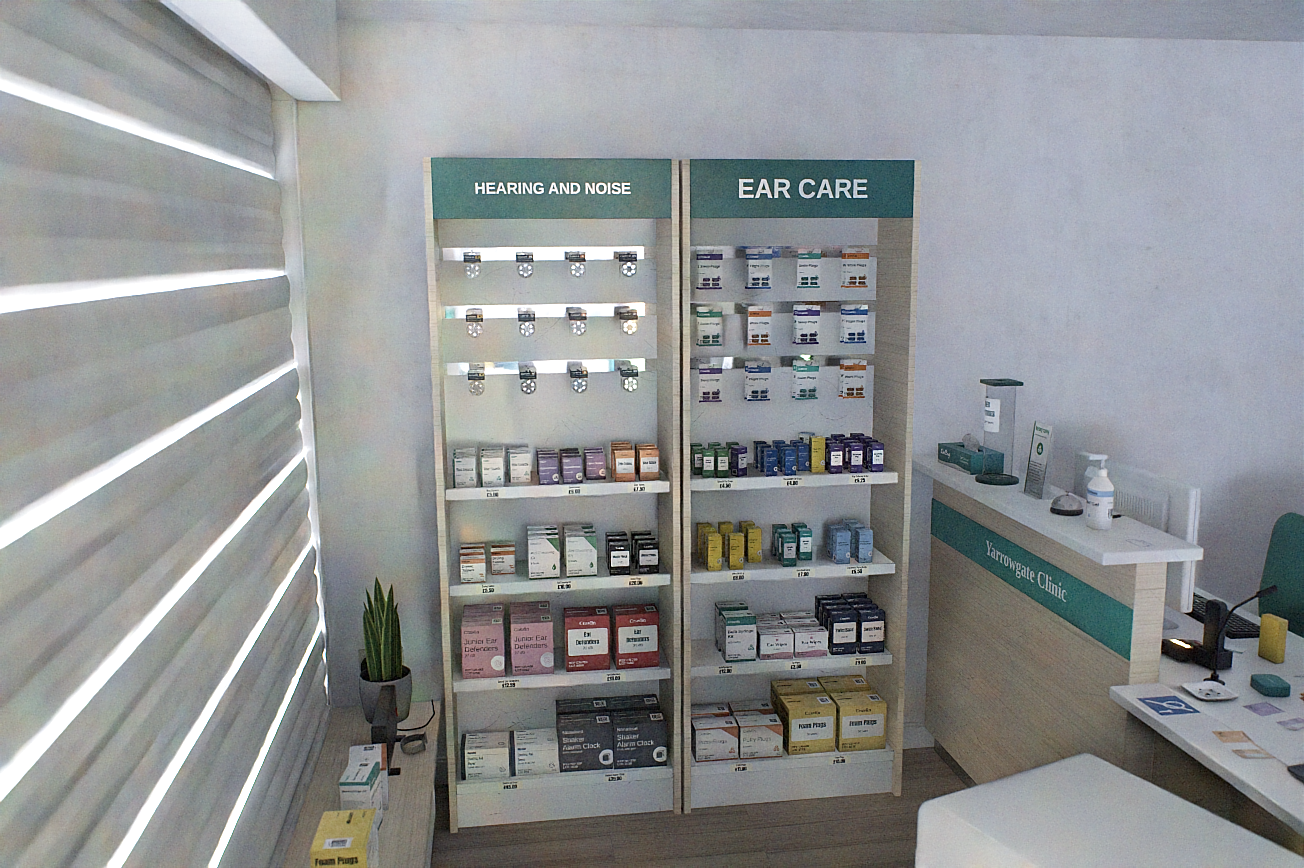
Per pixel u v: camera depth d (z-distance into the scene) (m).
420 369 3.541
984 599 3.475
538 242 3.498
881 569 3.582
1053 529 2.832
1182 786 2.763
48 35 1.465
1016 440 3.892
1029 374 3.859
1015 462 3.905
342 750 3.016
